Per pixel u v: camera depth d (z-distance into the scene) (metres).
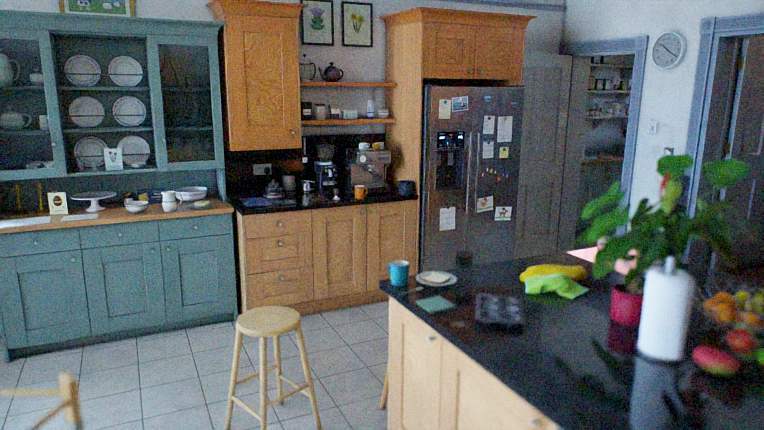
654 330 1.767
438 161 4.439
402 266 2.388
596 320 2.082
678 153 4.498
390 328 2.507
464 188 4.508
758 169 4.600
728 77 4.280
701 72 4.241
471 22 4.314
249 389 3.253
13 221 3.493
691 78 4.337
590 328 2.012
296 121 4.169
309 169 4.631
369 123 4.806
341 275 4.307
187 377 3.380
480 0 5.004
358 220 4.263
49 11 3.630
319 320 4.215
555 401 1.543
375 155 4.416
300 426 2.905
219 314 4.077
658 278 1.736
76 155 3.832
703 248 4.599
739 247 4.721
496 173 4.610
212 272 3.995
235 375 2.785
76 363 3.535
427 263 4.503
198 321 4.086
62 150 3.552
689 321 2.081
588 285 2.449
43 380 3.330
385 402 3.052
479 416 1.911
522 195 5.549
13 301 3.470
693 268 2.693
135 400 3.129
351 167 4.489
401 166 4.655
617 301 2.053
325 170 4.375
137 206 3.692
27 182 3.768
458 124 4.353
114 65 3.832
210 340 3.869
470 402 1.956
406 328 2.373
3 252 3.390
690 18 4.300
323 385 3.305
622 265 2.725
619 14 4.895
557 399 1.553
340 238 4.236
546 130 5.508
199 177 4.260
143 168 3.851
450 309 2.171
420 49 4.189
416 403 2.351
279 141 4.143
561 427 1.472
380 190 4.468
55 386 3.266
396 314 2.435
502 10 5.159
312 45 4.443
